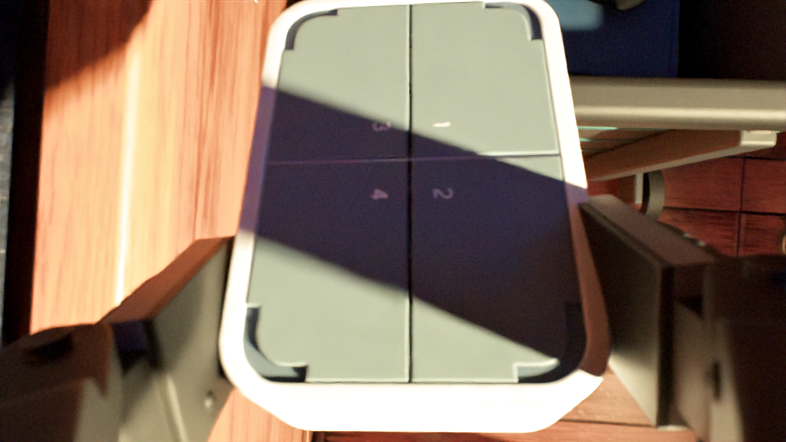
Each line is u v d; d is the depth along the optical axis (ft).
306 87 0.357
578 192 0.307
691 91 1.044
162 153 0.718
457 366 0.267
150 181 0.688
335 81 0.358
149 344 0.222
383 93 0.350
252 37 1.181
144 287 0.254
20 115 0.709
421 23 0.376
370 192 0.317
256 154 0.336
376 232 0.305
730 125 1.069
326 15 0.389
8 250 0.684
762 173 2.497
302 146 0.336
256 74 1.232
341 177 0.323
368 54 0.366
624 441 2.511
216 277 0.290
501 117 0.334
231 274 0.300
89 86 0.636
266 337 0.282
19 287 0.711
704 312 0.185
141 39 0.648
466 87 0.347
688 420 0.211
